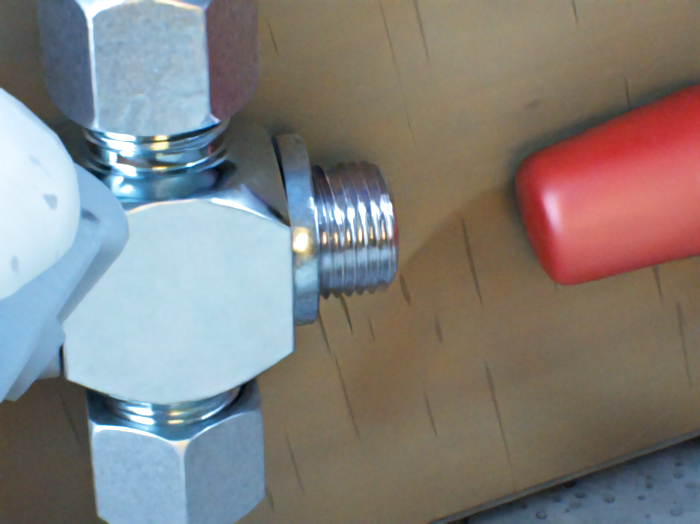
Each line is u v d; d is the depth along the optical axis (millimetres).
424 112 297
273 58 287
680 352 332
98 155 264
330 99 293
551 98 301
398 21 289
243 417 285
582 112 304
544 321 322
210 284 264
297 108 292
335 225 274
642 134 289
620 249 288
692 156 286
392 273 280
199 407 283
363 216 275
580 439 337
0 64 278
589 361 329
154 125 254
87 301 261
